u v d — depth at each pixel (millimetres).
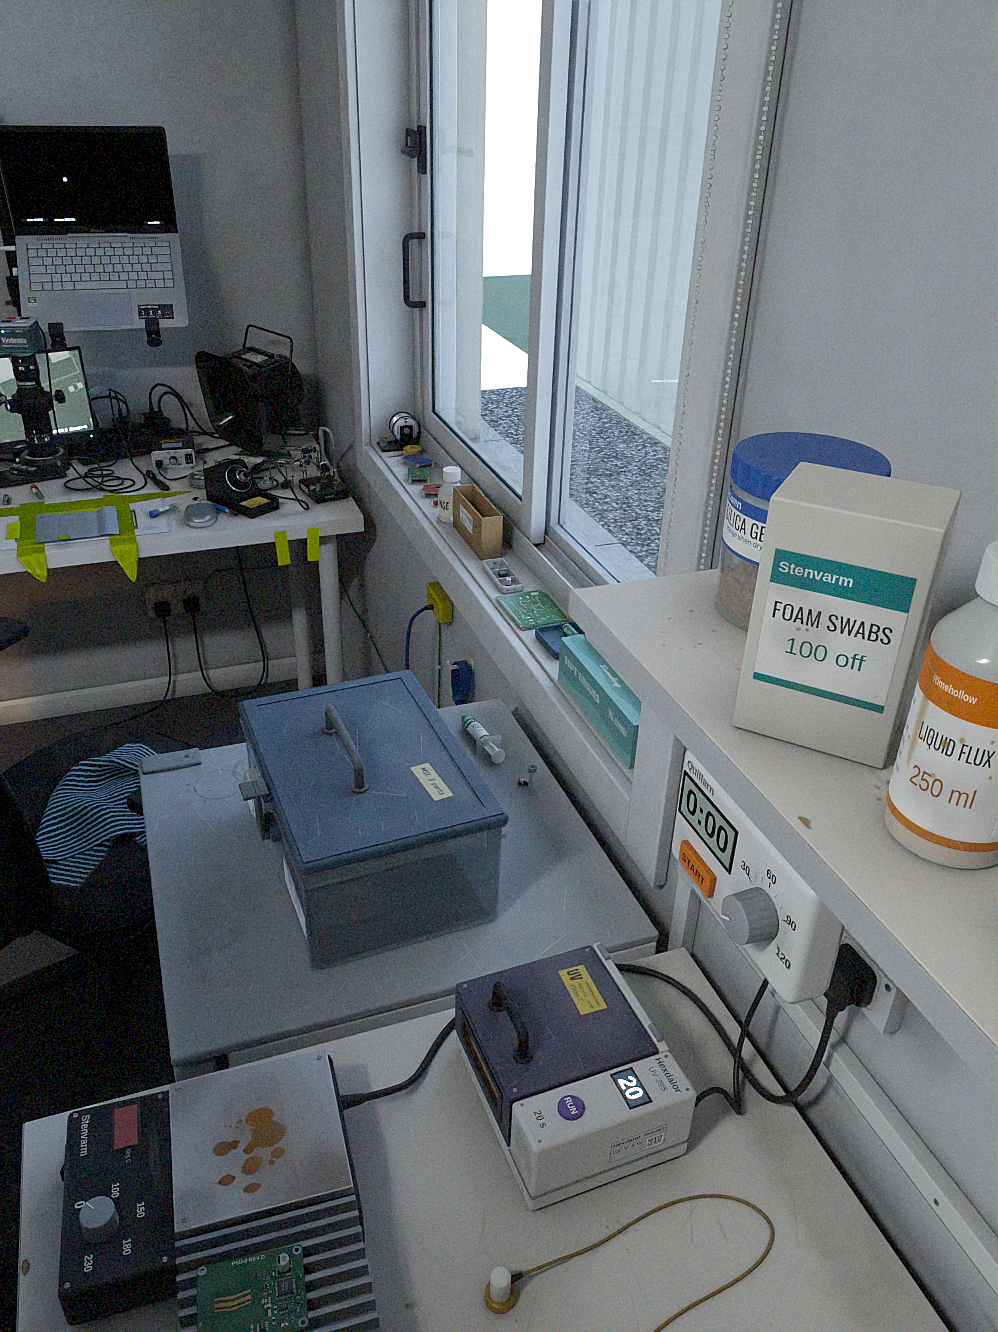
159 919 1064
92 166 2063
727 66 757
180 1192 745
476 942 1047
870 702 486
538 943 1047
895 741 523
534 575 1595
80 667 2731
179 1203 738
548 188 1361
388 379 2056
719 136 780
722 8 752
